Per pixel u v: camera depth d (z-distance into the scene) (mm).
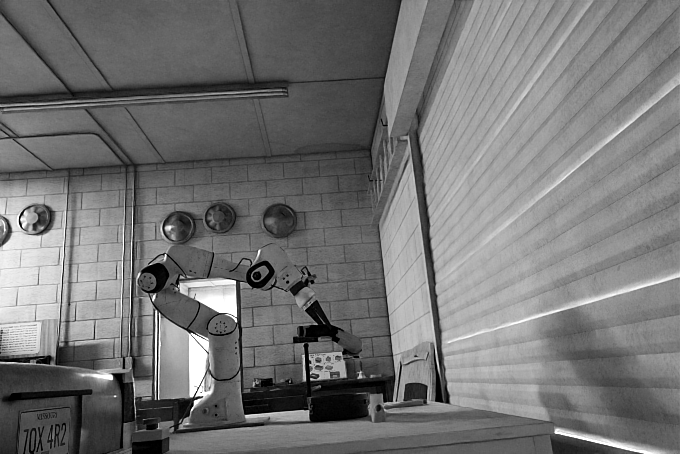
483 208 2176
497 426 1203
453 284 2703
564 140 1447
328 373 5208
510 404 1974
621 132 1179
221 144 5636
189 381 6380
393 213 4774
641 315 1133
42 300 5504
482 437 1175
